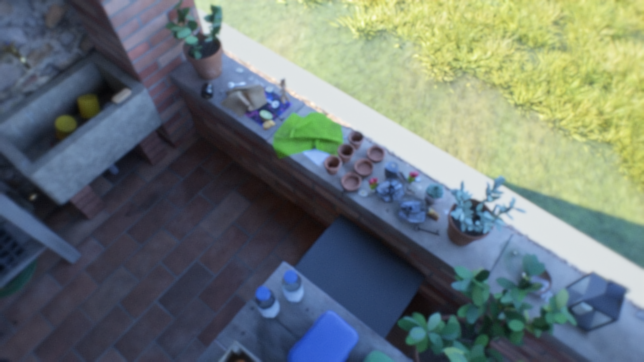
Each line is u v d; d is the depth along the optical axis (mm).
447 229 1777
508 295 1382
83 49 2240
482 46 3086
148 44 2061
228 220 2417
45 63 2117
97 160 2132
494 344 2041
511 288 1380
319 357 1276
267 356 1346
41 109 2148
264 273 2258
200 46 2051
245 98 2114
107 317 2131
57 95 2179
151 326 2111
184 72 2262
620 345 1550
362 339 1374
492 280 1681
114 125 2098
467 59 2993
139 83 2153
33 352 2039
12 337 2073
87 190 2266
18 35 1920
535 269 1347
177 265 2278
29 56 2029
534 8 3296
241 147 2395
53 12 2001
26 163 1899
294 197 2405
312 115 2110
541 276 1682
